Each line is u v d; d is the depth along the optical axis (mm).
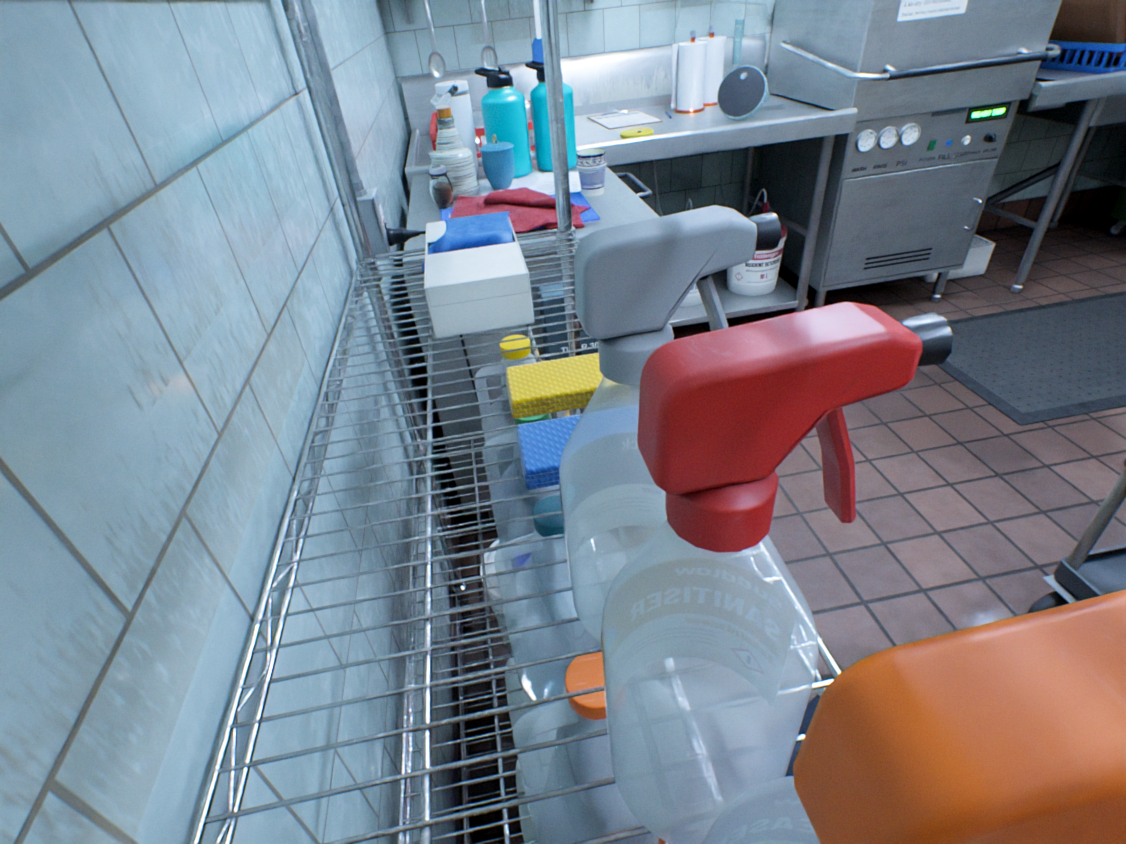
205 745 346
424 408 1564
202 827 299
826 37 2178
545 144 1682
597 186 1475
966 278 2881
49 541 258
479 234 796
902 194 2339
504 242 780
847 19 2051
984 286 2798
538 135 1681
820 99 2273
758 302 2568
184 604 349
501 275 677
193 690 344
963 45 2045
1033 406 2036
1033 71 2136
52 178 300
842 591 1521
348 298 828
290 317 623
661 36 2519
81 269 309
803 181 2507
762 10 2528
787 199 2655
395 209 1674
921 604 1472
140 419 337
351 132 1179
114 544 299
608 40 2494
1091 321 2445
